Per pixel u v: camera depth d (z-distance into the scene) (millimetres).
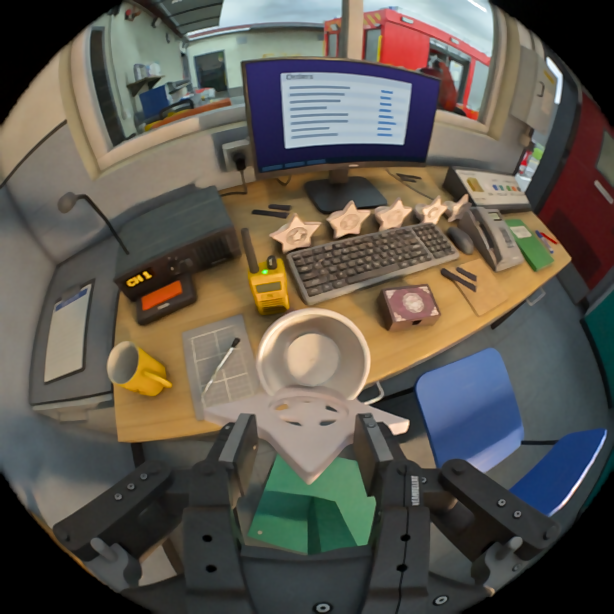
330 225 608
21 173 252
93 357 412
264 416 116
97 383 378
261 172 530
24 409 267
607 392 699
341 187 699
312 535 451
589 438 179
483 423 549
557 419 805
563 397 879
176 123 543
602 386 783
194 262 489
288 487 811
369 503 754
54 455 309
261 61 306
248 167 707
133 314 460
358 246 533
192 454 880
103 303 500
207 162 636
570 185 993
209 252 490
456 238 567
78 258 612
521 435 493
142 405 350
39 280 489
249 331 442
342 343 171
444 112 751
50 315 472
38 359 382
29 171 278
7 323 288
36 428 287
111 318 474
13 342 304
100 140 444
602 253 840
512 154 909
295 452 86
